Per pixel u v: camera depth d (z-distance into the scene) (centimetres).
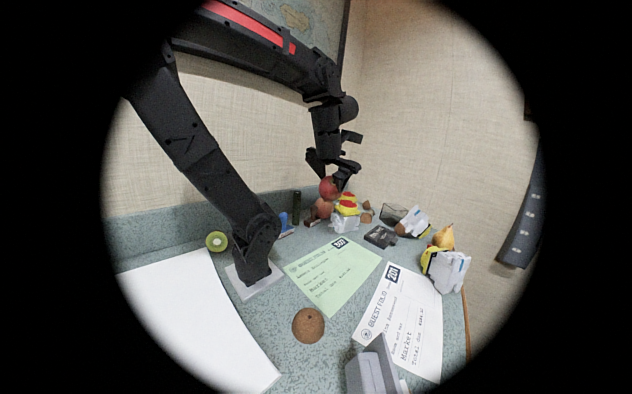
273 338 13.4
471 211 41.0
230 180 14.2
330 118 23.3
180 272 16.5
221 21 7.3
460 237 44.4
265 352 11.5
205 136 11.0
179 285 14.4
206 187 13.2
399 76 50.7
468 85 33.6
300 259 29.7
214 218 30.6
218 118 26.7
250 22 9.2
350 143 73.2
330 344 13.7
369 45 55.3
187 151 10.1
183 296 13.2
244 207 16.4
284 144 43.4
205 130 10.9
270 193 42.3
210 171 12.3
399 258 32.8
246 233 17.1
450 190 46.2
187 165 10.3
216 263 23.4
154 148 18.2
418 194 55.5
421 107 48.2
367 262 30.9
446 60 35.9
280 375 9.1
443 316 16.3
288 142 44.3
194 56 17.4
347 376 8.7
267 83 32.3
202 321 11.3
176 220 23.4
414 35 40.2
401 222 45.0
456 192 44.6
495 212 34.5
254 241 17.3
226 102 26.7
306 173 54.9
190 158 10.3
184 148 9.7
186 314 11.2
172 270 16.2
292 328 14.8
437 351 11.1
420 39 39.3
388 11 42.6
